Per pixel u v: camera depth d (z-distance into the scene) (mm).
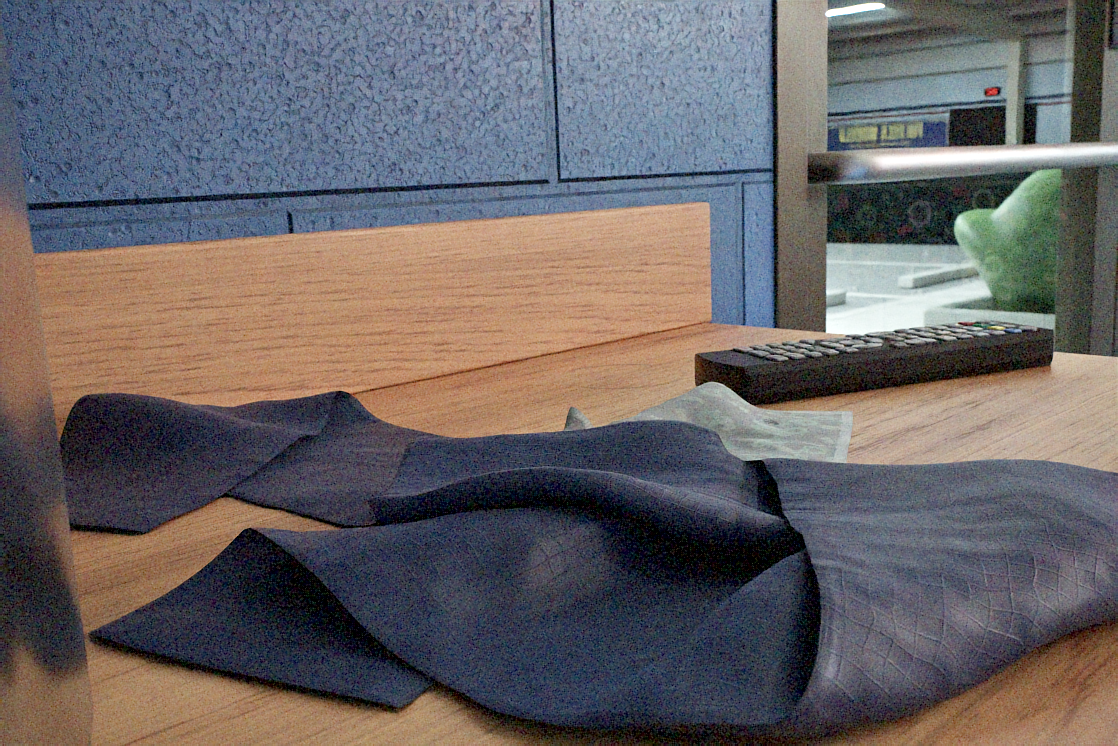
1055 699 229
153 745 227
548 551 292
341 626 278
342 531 303
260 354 550
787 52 870
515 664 251
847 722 210
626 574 300
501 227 655
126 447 452
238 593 303
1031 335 575
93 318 490
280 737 228
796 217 903
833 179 936
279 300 555
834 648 210
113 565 338
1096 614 246
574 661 252
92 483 427
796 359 526
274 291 552
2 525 160
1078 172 1476
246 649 267
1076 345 1515
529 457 375
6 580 160
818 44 968
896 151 951
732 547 297
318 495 396
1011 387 537
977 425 465
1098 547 256
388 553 284
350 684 246
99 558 345
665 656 228
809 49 959
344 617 283
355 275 585
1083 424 459
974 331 584
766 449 429
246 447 442
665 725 206
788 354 532
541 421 509
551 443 382
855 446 439
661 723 206
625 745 218
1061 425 458
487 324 655
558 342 699
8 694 159
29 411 174
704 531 297
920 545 254
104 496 406
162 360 515
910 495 316
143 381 509
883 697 212
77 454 455
